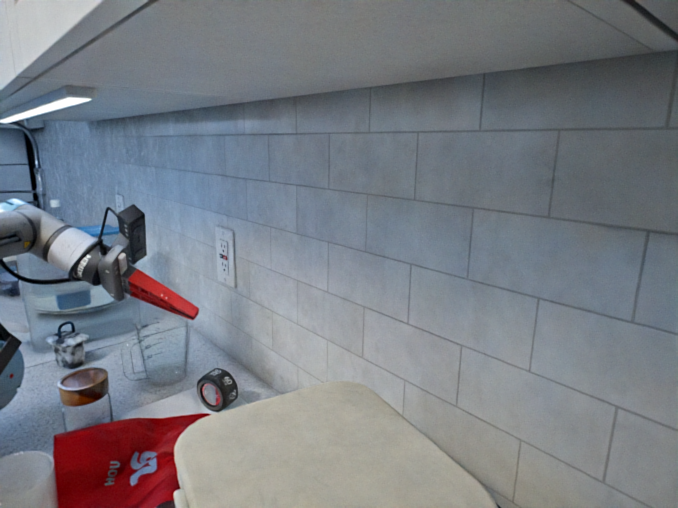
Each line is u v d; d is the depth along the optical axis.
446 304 0.483
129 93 0.633
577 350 0.384
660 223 0.325
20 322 1.071
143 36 0.293
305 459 0.336
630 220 0.340
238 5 0.224
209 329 0.983
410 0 0.212
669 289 0.327
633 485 0.364
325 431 0.369
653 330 0.338
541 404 0.416
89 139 1.549
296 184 0.660
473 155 0.433
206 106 0.833
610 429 0.372
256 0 0.216
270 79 0.477
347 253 0.595
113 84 0.538
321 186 0.617
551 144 0.376
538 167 0.387
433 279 0.491
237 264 0.839
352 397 0.420
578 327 0.380
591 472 0.389
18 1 0.412
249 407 0.401
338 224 0.601
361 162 0.551
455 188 0.454
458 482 0.315
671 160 0.315
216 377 0.705
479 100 0.420
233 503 0.293
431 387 0.516
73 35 0.297
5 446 0.635
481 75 0.415
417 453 0.345
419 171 0.485
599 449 0.381
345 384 0.443
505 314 0.431
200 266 0.972
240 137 0.765
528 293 0.410
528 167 0.394
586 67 0.348
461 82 0.432
